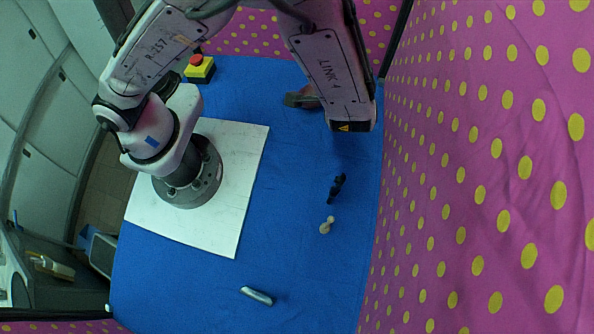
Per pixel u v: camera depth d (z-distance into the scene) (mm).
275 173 544
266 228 499
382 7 436
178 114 373
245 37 613
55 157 1005
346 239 490
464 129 211
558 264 55
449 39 240
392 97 533
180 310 425
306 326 422
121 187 1383
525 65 100
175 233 480
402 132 431
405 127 417
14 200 558
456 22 212
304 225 502
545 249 72
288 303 441
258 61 675
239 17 544
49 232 926
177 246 480
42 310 157
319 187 532
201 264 467
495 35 135
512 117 128
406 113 419
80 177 1292
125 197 1356
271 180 538
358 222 503
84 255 1177
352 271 465
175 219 491
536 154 97
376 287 388
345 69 176
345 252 480
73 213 1230
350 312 432
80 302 633
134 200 505
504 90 137
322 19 127
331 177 540
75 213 1255
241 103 615
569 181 60
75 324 234
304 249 483
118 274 443
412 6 387
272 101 617
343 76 186
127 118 248
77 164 1270
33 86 617
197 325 415
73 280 687
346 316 429
